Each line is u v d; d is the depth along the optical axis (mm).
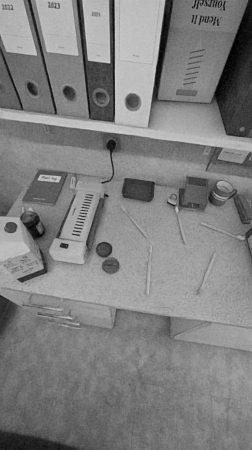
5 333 1295
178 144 805
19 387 1143
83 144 866
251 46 386
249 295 690
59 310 728
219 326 766
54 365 1212
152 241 796
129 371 1218
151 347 1301
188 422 1101
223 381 1218
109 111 426
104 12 305
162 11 293
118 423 1081
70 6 306
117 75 366
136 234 811
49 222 819
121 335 1331
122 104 407
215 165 840
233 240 824
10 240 496
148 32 313
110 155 869
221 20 405
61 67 373
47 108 440
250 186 924
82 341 1296
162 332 1358
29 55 364
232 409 1145
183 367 1247
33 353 1241
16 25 332
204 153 814
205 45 437
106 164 938
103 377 1193
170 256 762
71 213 757
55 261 720
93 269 711
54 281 676
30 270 632
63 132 831
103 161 926
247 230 859
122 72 361
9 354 1230
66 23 322
